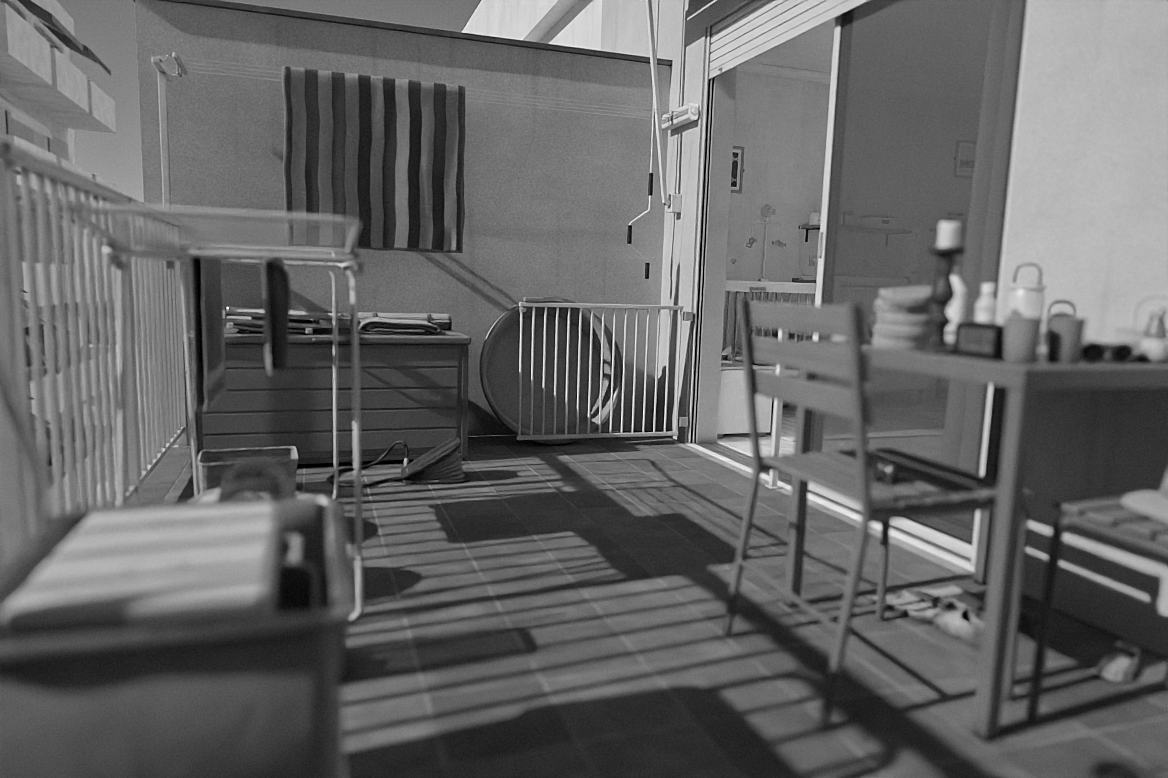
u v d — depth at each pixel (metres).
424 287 4.237
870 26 3.023
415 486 3.321
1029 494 1.624
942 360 1.628
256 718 0.891
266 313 1.905
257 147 3.886
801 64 5.807
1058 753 1.511
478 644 1.892
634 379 4.252
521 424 4.356
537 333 4.447
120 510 1.251
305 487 3.253
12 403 1.132
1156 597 1.959
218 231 3.882
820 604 2.197
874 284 3.025
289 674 0.894
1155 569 1.960
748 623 2.057
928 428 2.772
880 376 3.001
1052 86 2.209
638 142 4.508
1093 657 1.921
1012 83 2.420
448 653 1.842
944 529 2.709
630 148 4.498
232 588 0.916
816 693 1.709
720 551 2.615
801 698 1.686
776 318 1.741
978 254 2.553
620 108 4.447
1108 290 2.064
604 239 4.524
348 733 1.506
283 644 0.886
